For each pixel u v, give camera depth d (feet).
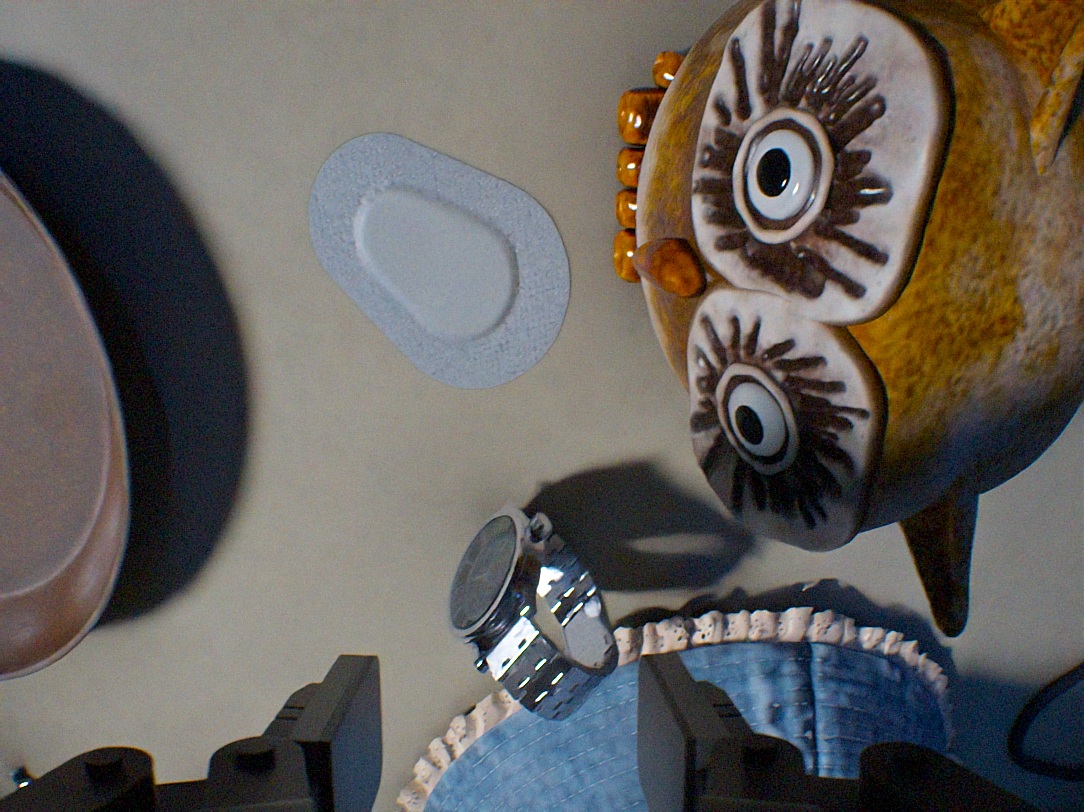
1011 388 0.380
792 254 0.378
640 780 0.417
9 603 0.723
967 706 1.046
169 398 0.690
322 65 0.594
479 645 0.651
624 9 0.610
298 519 0.762
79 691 0.816
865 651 0.884
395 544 0.789
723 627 0.845
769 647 0.839
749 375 0.426
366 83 0.606
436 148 0.636
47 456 0.674
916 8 0.342
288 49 0.585
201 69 0.579
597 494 0.798
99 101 0.573
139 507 0.731
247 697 0.848
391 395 0.722
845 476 0.388
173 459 0.715
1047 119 0.322
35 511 0.694
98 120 0.579
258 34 0.576
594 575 0.840
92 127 0.580
